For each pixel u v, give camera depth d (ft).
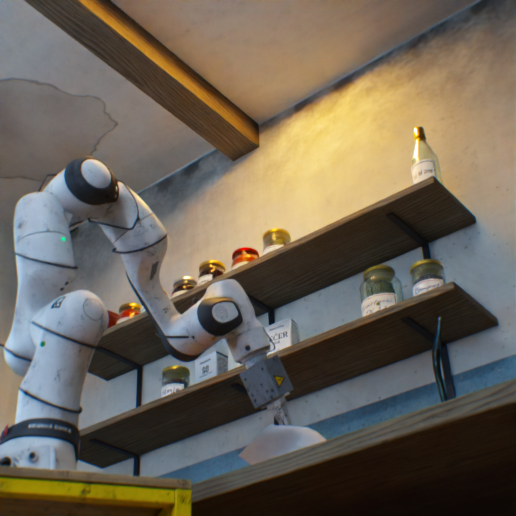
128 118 10.498
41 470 4.480
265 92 10.234
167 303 6.599
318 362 7.883
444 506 6.181
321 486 5.748
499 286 7.628
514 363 7.235
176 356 6.524
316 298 8.887
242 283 8.723
